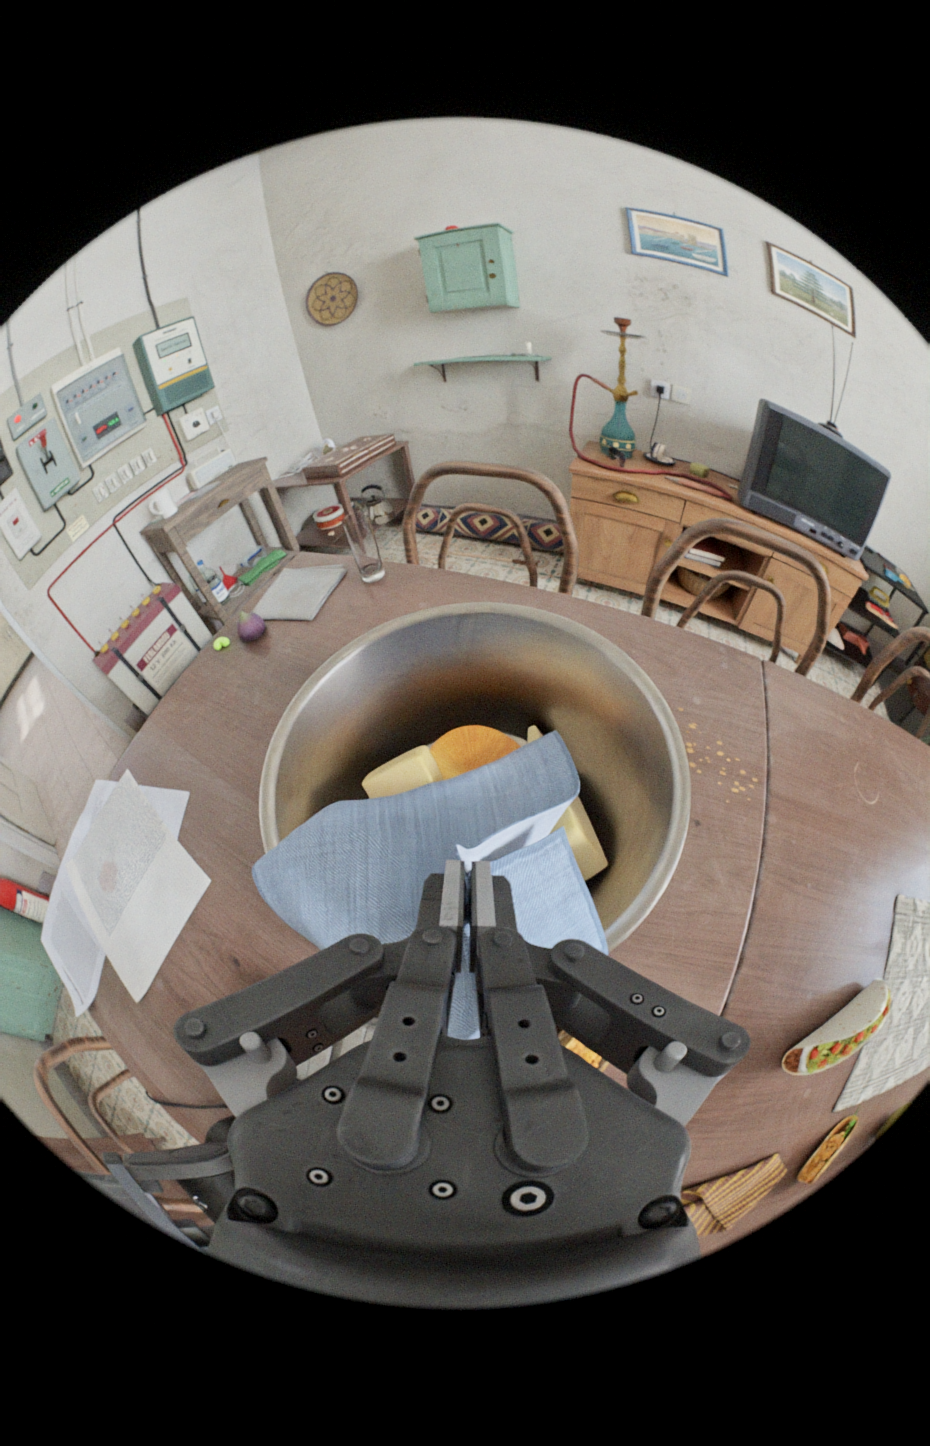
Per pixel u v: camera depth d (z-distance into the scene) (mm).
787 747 338
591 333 926
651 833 216
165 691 1395
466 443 1667
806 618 1078
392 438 1675
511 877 144
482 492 1897
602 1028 70
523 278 778
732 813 311
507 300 828
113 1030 198
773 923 238
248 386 1263
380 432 1770
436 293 860
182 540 1165
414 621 322
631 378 1037
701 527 449
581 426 1347
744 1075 151
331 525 1982
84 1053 492
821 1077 99
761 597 1149
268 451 1626
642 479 1076
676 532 1163
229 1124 109
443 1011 63
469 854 137
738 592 1327
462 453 1729
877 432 455
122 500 1010
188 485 1298
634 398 1112
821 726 343
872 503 548
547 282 765
